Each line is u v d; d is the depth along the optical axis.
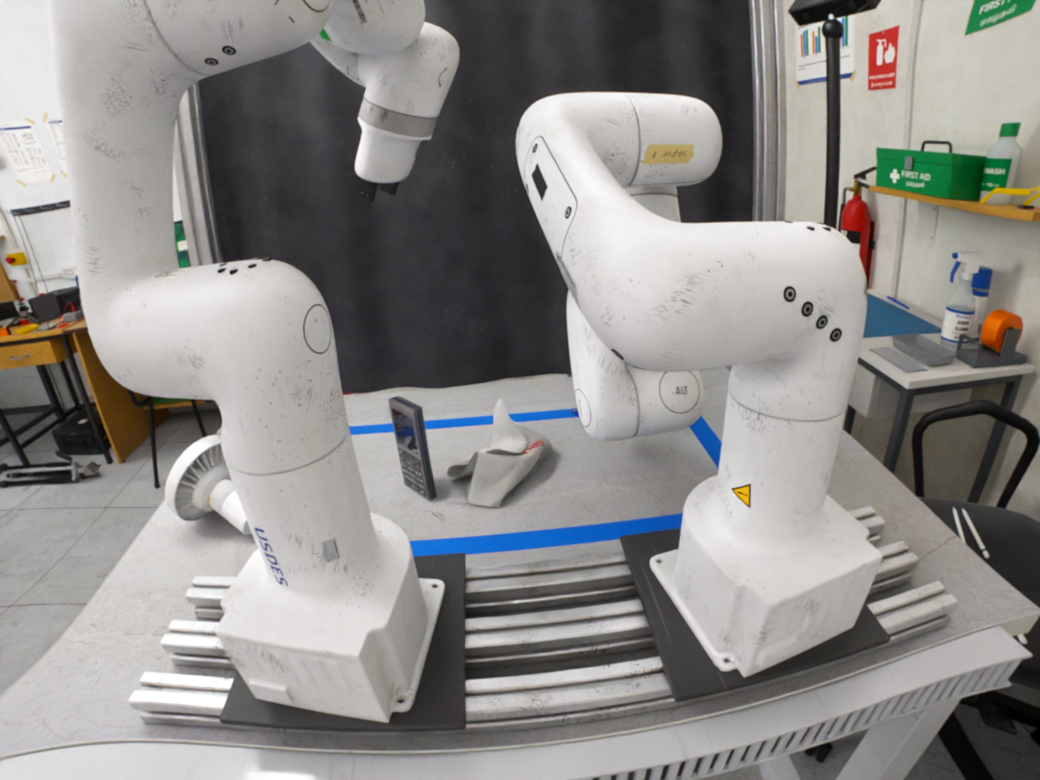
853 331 0.276
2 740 0.311
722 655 0.338
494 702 0.331
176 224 2.221
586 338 0.486
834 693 0.332
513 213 0.801
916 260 1.454
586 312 0.293
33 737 0.310
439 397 0.858
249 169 0.718
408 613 0.340
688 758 0.307
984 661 0.327
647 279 0.250
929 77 1.227
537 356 0.903
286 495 0.283
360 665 0.281
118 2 0.215
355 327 0.843
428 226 0.785
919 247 1.429
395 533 0.381
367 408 0.835
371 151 0.481
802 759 0.949
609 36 0.692
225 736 0.318
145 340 0.254
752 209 0.809
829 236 0.272
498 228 0.807
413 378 0.894
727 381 0.851
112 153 0.251
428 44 0.422
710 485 0.412
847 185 1.761
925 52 1.221
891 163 1.237
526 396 0.843
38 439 2.582
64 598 1.439
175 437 2.554
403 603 0.332
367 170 0.493
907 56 1.289
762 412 0.306
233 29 0.224
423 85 0.446
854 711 0.316
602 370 0.482
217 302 0.246
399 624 0.321
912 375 1.008
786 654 0.319
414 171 0.752
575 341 0.504
